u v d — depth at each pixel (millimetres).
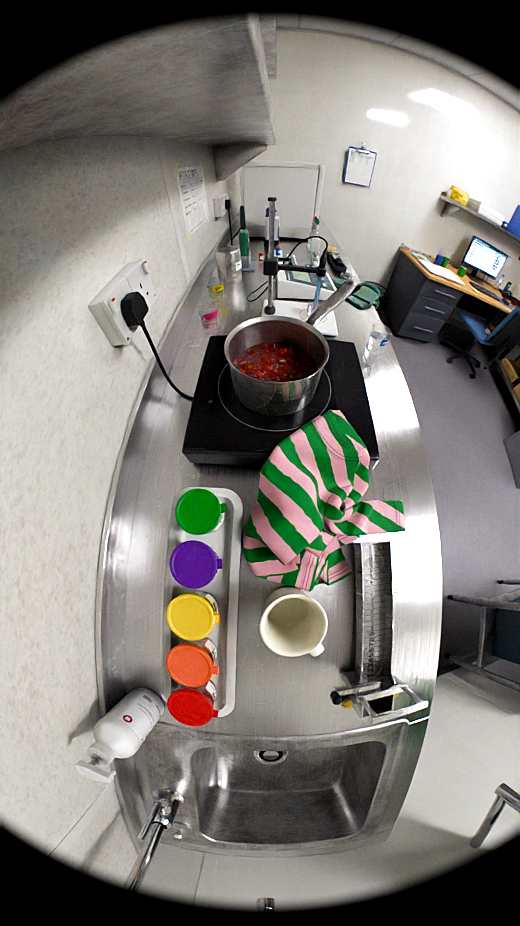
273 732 232
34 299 137
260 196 656
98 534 290
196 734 222
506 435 1498
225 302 609
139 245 282
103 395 295
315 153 786
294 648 232
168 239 370
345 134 596
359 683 231
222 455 360
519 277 1176
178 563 286
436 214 1018
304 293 593
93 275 209
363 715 210
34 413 174
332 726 234
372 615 305
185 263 490
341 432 360
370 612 307
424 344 1870
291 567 320
